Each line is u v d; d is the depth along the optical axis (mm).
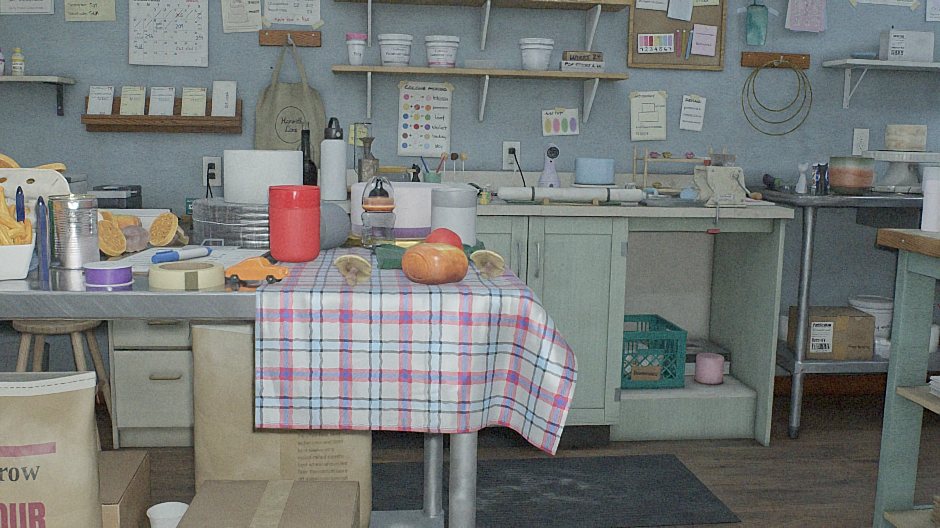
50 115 3528
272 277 1285
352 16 3597
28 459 1348
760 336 3391
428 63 3535
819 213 3925
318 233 1509
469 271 1449
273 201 1479
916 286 2290
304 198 1473
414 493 2842
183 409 3167
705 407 3404
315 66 3610
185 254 1478
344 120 3653
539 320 1272
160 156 3596
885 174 3645
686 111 3793
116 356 3115
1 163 1447
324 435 1809
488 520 2654
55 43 3491
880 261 3988
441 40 3476
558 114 3740
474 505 1382
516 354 1294
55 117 3531
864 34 3831
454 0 3482
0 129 3515
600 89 3745
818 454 3270
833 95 3855
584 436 3327
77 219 1387
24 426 1361
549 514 2706
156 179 3608
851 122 3881
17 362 3095
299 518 1584
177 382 3151
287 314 1239
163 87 3555
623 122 3775
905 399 2333
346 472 1829
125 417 3149
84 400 1390
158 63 3537
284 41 3572
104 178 3585
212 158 3613
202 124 3517
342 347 1256
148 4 3501
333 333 1251
